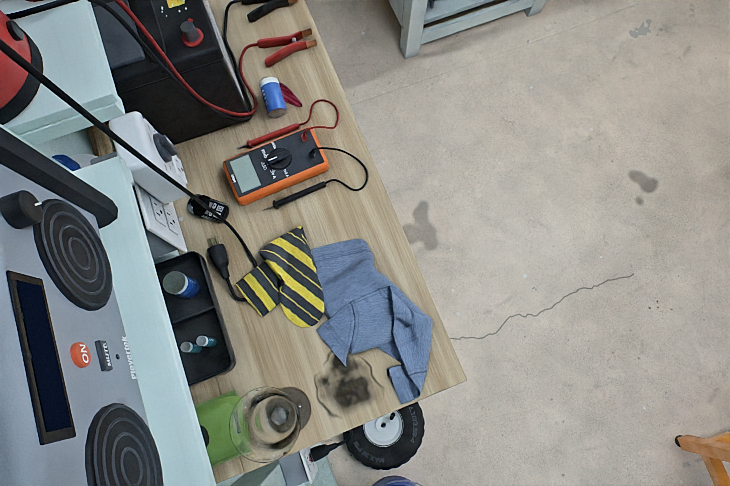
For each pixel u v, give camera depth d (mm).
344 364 711
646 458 1507
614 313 1626
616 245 1688
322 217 774
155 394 389
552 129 1806
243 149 805
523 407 1547
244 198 754
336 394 703
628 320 1619
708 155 1777
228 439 650
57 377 278
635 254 1679
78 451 275
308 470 882
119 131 503
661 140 1793
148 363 395
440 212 1721
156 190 551
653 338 1604
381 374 710
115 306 385
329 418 694
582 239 1694
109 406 317
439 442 1520
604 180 1752
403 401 698
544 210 1722
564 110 1827
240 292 742
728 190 1741
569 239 1694
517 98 1840
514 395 1557
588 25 1926
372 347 710
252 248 760
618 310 1628
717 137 1796
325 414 695
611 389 1561
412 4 1598
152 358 396
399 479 1431
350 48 1900
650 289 1647
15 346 258
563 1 1956
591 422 1535
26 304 275
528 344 1599
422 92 1848
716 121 1813
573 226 1706
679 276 1658
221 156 802
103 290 367
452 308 1631
